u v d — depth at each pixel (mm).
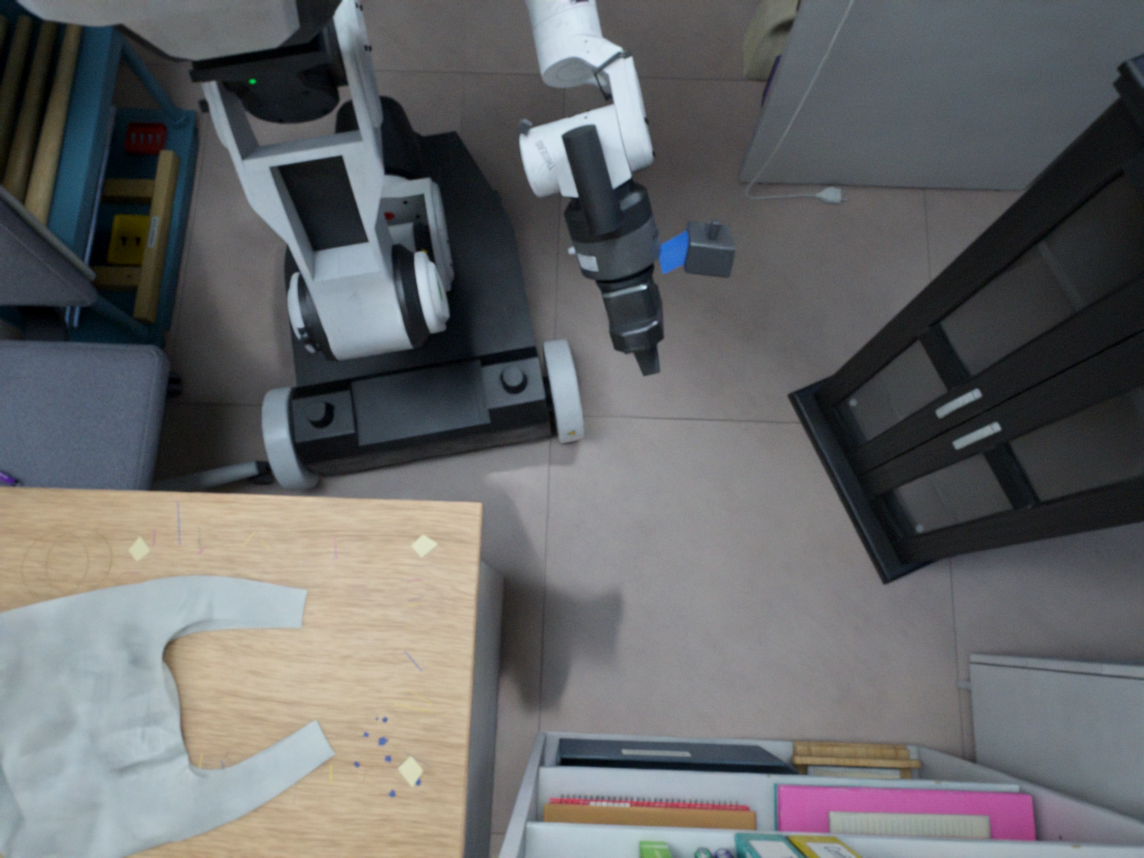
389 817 842
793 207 1805
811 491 1663
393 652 879
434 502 916
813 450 1682
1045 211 878
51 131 1412
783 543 1640
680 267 1774
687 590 1620
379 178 940
